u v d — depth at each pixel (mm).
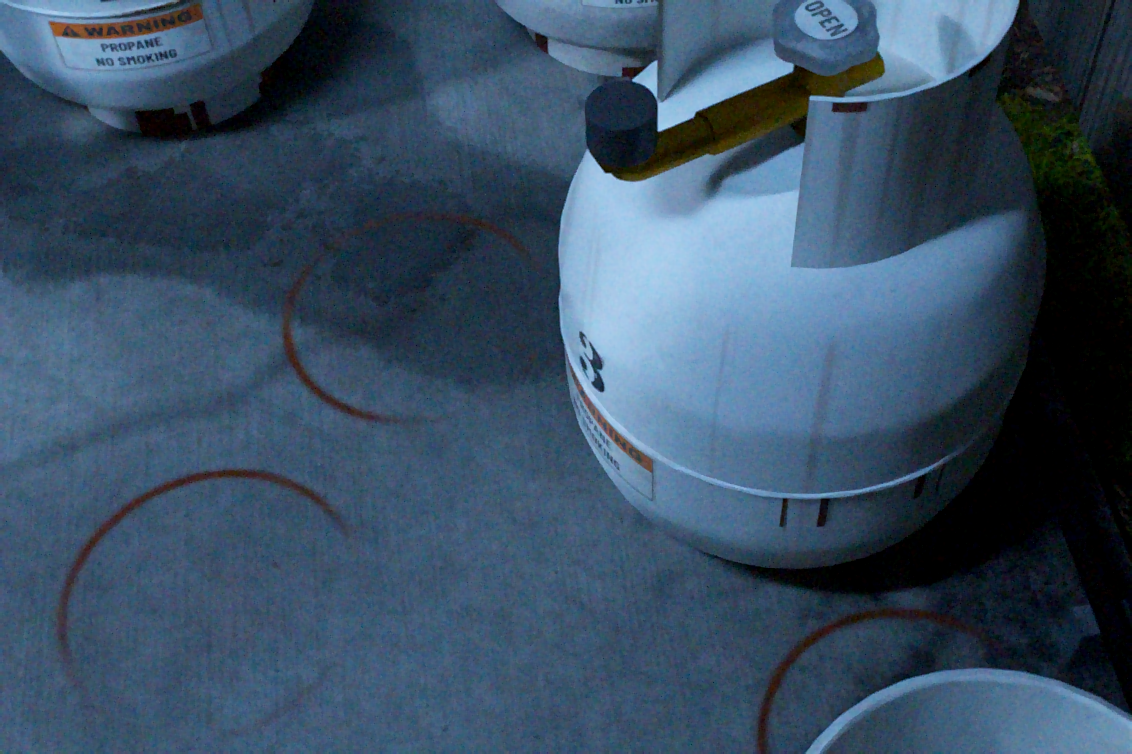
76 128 1420
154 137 1411
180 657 1104
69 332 1280
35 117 1430
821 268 867
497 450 1201
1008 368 943
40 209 1362
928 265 872
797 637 1101
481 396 1231
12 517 1176
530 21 1367
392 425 1217
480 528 1160
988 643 1094
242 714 1077
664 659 1094
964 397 917
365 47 1474
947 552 1138
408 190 1364
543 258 1314
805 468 929
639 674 1087
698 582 1129
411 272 1309
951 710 847
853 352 868
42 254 1331
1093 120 1307
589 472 1187
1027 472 1177
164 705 1083
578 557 1143
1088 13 1280
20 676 1099
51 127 1422
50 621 1124
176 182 1377
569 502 1172
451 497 1177
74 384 1249
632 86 823
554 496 1175
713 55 969
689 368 899
